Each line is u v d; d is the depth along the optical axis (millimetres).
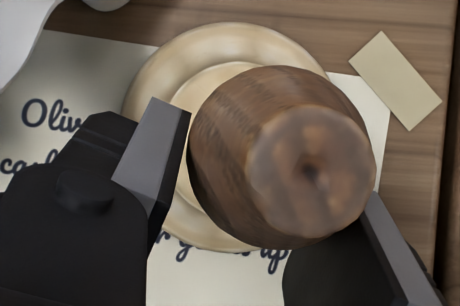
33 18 155
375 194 93
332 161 56
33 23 154
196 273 217
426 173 218
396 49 214
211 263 217
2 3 156
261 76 72
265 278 218
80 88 212
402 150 217
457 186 220
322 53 214
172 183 64
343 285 77
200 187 74
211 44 199
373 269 70
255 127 58
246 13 213
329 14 214
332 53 214
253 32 205
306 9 213
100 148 75
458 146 220
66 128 213
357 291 72
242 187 59
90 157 71
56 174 53
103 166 70
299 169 56
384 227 81
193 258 217
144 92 202
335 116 56
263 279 218
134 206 54
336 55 214
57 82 212
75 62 212
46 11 157
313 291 86
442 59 215
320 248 90
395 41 215
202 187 73
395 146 217
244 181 57
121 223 50
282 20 213
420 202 218
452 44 217
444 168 229
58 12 211
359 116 71
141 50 212
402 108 215
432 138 217
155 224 60
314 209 56
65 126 213
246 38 202
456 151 221
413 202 218
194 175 75
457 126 221
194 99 158
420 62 215
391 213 218
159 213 60
